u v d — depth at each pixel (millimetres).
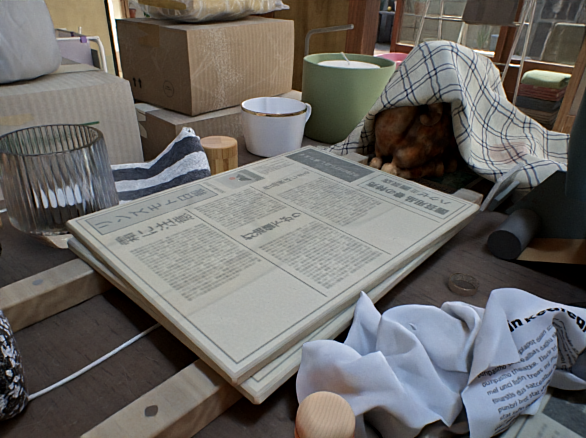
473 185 514
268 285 269
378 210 362
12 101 446
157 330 287
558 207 381
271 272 281
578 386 220
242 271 280
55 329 285
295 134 557
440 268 362
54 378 251
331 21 2218
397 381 198
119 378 252
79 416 230
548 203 385
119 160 546
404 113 475
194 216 342
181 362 264
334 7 2179
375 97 594
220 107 673
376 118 500
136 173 473
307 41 662
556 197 379
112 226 324
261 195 379
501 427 206
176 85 629
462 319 236
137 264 283
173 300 253
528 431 212
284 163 446
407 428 193
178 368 260
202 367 234
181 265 284
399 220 348
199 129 636
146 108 674
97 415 231
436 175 528
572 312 208
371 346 255
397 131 484
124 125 535
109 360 264
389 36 6547
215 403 225
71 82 499
